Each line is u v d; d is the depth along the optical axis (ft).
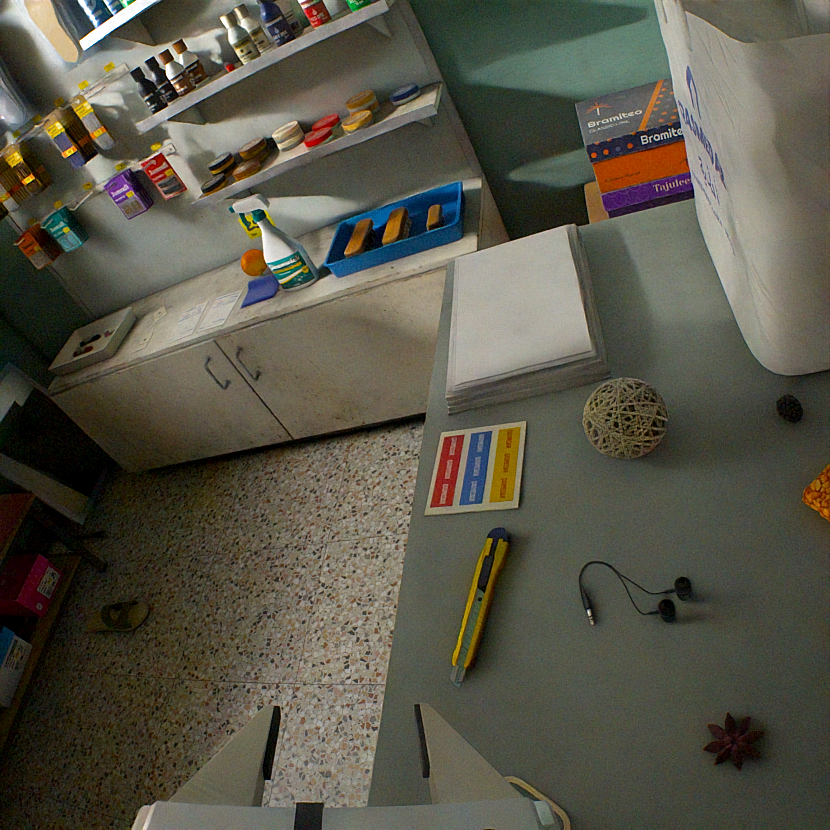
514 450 1.933
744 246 1.496
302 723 4.437
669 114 3.773
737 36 1.826
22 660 5.565
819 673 1.144
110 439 6.825
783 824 0.986
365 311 4.996
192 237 6.127
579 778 1.234
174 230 6.083
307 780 4.100
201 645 5.358
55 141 5.085
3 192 5.498
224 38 4.568
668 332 1.988
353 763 4.062
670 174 3.971
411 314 4.958
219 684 4.986
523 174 5.267
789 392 1.632
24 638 5.869
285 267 5.048
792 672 1.174
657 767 1.178
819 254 1.351
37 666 5.574
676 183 4.005
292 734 4.404
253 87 4.880
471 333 2.272
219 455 7.073
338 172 5.416
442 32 4.435
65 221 5.944
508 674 1.474
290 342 5.354
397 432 6.139
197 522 6.528
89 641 6.000
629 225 2.464
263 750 0.561
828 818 0.951
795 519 1.395
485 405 2.118
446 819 0.391
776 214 1.313
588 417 1.690
